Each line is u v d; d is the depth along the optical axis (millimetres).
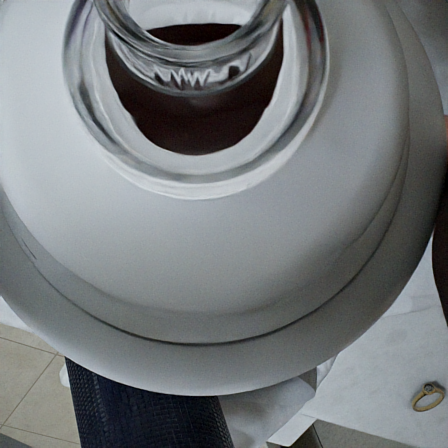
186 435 290
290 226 83
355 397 519
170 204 82
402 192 106
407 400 534
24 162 84
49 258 99
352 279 105
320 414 521
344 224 84
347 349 489
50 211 83
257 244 83
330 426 1762
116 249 83
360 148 84
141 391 303
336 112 84
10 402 1832
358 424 537
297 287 89
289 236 83
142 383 106
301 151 83
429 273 441
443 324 497
